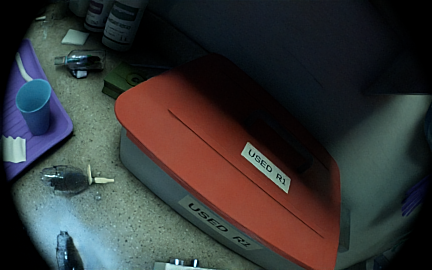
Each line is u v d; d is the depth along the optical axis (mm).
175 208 275
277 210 232
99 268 168
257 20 378
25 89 170
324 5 295
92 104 307
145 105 220
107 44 403
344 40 316
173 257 236
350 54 324
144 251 220
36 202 161
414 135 311
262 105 367
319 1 295
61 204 188
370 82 329
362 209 493
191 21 438
